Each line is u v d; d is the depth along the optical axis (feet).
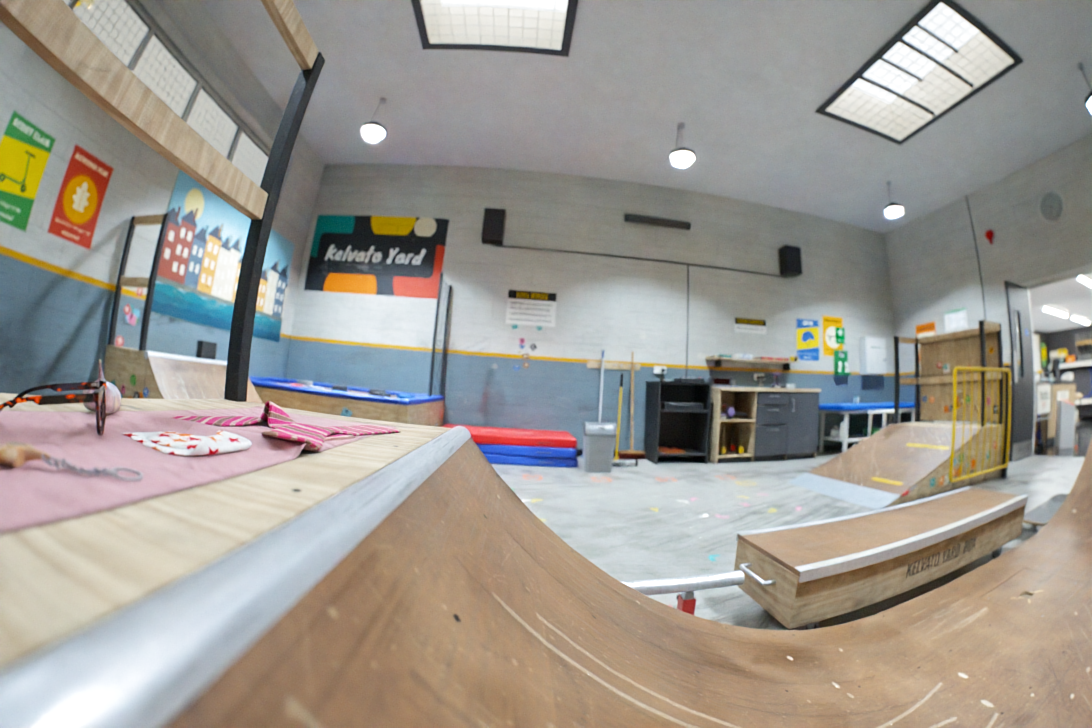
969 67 8.180
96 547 0.301
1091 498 3.278
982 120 9.434
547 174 18.083
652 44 10.134
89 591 0.213
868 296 19.607
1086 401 17.348
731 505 9.279
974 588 2.909
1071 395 12.428
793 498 9.598
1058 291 12.834
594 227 18.010
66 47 0.615
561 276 17.523
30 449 0.359
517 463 13.720
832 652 2.503
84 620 0.168
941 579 3.873
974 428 8.690
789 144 14.066
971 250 14.278
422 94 12.534
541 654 1.112
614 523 7.945
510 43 10.344
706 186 18.327
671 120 13.698
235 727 0.222
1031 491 6.338
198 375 7.620
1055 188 9.297
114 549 0.326
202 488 0.715
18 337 3.195
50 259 3.976
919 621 2.692
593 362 17.138
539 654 1.102
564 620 1.527
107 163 5.187
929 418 11.931
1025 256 11.218
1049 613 1.802
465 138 15.417
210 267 9.953
